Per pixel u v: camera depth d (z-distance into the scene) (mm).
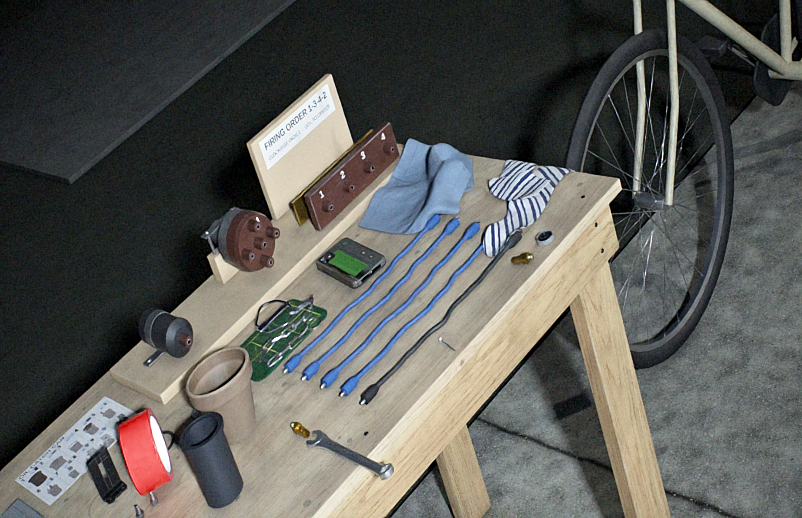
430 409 2100
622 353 2472
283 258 2553
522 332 2225
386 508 2059
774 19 3543
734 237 3603
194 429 2051
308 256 2529
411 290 2312
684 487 2951
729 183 3379
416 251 2410
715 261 3383
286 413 2173
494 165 2544
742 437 2998
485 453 3322
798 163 3752
